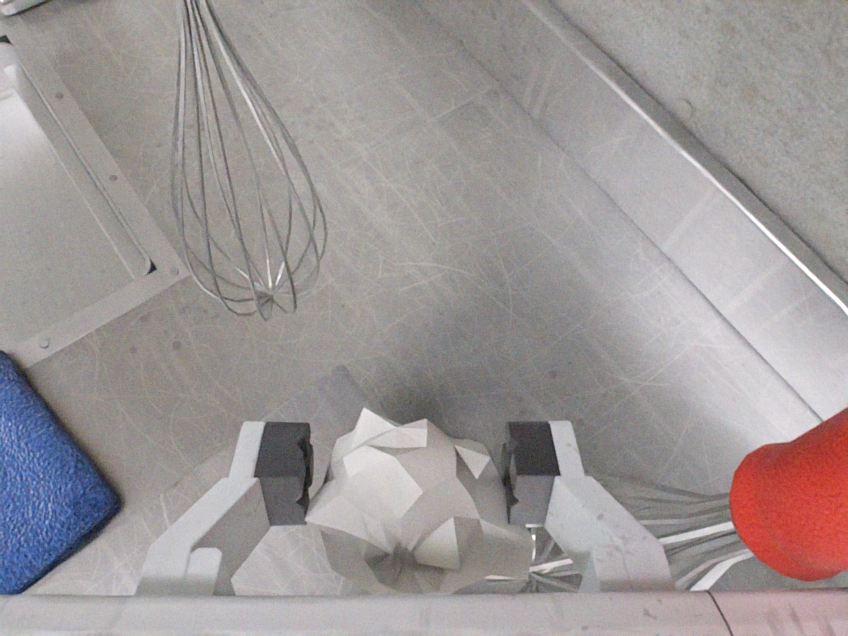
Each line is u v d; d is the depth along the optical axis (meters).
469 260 0.545
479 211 0.566
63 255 0.580
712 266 0.520
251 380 0.488
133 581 0.337
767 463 0.109
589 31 0.525
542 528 0.461
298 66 0.616
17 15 0.615
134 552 0.342
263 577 0.342
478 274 0.540
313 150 0.578
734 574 0.458
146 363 0.487
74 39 0.609
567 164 0.594
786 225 0.469
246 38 0.626
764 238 0.463
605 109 0.525
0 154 0.618
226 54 0.263
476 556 0.148
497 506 0.150
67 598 0.108
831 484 0.089
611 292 0.543
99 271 0.577
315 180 0.565
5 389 0.449
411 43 0.639
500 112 0.612
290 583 0.342
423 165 0.581
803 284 0.456
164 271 0.518
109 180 0.547
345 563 0.150
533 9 0.532
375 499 0.139
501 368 0.508
